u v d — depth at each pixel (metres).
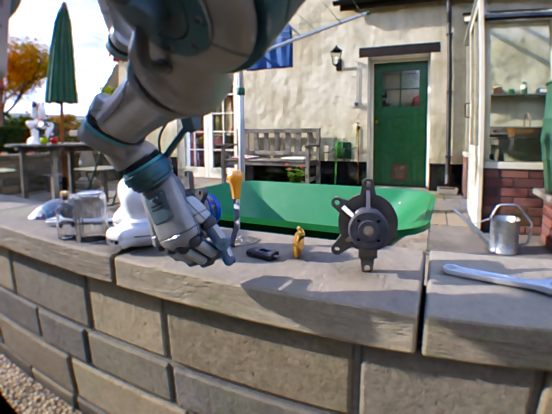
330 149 5.238
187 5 0.122
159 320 0.586
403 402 0.431
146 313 0.596
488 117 2.597
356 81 5.008
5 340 0.843
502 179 2.561
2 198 1.071
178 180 0.440
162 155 0.430
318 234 0.771
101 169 3.208
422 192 1.190
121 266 0.567
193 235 0.420
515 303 0.404
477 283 0.470
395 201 1.235
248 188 1.469
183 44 0.142
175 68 0.197
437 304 0.413
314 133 5.316
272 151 5.464
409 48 4.723
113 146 0.385
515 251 2.086
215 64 0.151
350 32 5.010
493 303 0.408
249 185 1.476
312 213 1.340
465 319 0.376
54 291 0.704
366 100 4.991
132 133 0.327
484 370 0.391
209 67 0.156
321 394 0.476
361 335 0.419
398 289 0.460
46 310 0.738
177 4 0.123
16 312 0.795
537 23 4.115
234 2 0.118
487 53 2.567
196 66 0.159
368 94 5.049
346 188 1.325
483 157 2.629
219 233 0.439
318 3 5.156
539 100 4.179
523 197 2.518
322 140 5.276
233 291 0.484
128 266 0.560
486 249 2.218
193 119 0.412
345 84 5.088
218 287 0.493
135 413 0.636
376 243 0.471
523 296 0.421
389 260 0.572
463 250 2.213
